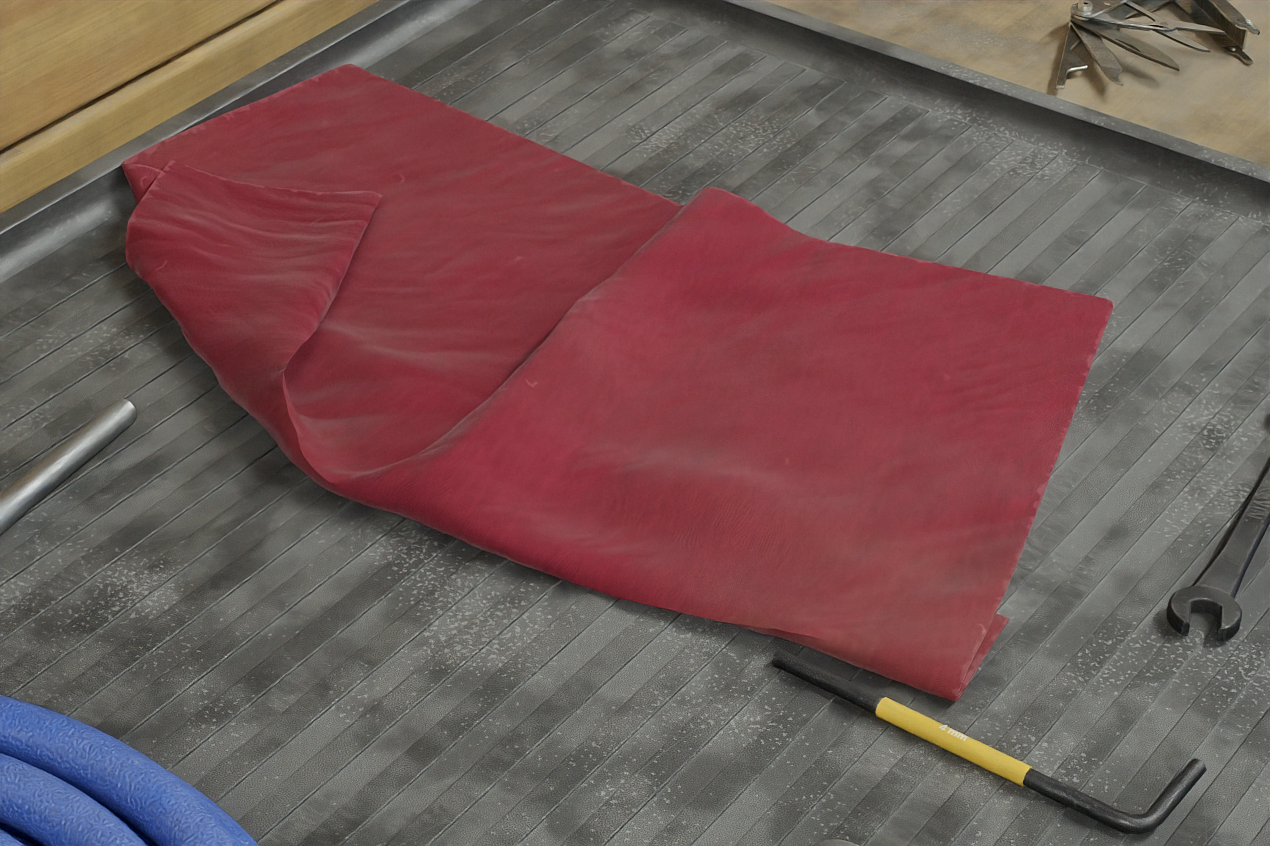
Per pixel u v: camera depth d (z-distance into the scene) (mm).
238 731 665
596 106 926
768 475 752
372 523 732
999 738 674
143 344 799
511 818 642
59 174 900
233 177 874
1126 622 711
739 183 888
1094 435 781
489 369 789
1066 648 703
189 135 879
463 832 639
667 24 975
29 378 782
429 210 862
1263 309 837
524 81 936
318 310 788
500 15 978
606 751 663
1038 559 731
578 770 657
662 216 865
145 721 666
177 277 807
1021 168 902
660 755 662
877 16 1137
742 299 827
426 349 795
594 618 704
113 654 684
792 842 641
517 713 674
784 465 759
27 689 674
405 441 758
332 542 726
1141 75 1104
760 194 883
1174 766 667
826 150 908
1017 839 644
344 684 679
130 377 783
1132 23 1114
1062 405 788
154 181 852
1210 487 763
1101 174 903
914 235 866
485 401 750
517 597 709
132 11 902
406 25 962
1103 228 875
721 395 785
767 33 965
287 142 893
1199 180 894
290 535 727
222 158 881
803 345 808
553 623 701
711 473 743
